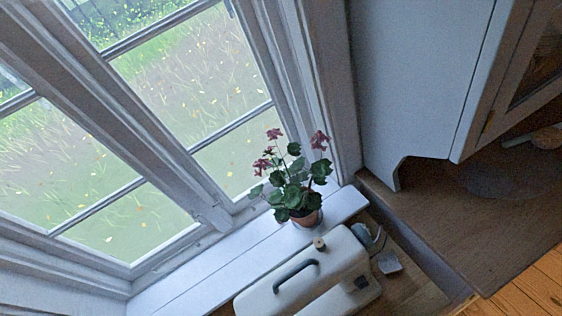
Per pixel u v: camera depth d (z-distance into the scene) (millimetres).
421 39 404
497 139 811
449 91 412
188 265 918
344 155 819
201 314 789
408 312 694
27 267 644
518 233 631
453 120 438
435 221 711
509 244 623
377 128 679
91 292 799
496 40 310
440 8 349
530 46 345
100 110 514
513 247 616
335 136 749
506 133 814
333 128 718
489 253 624
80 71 472
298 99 723
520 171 725
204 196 798
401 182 820
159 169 657
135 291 902
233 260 875
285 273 573
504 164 752
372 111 654
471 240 654
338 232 631
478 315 1178
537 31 330
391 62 492
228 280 833
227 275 845
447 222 699
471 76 364
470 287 654
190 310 809
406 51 444
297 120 793
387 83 538
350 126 744
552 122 789
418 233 706
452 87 403
